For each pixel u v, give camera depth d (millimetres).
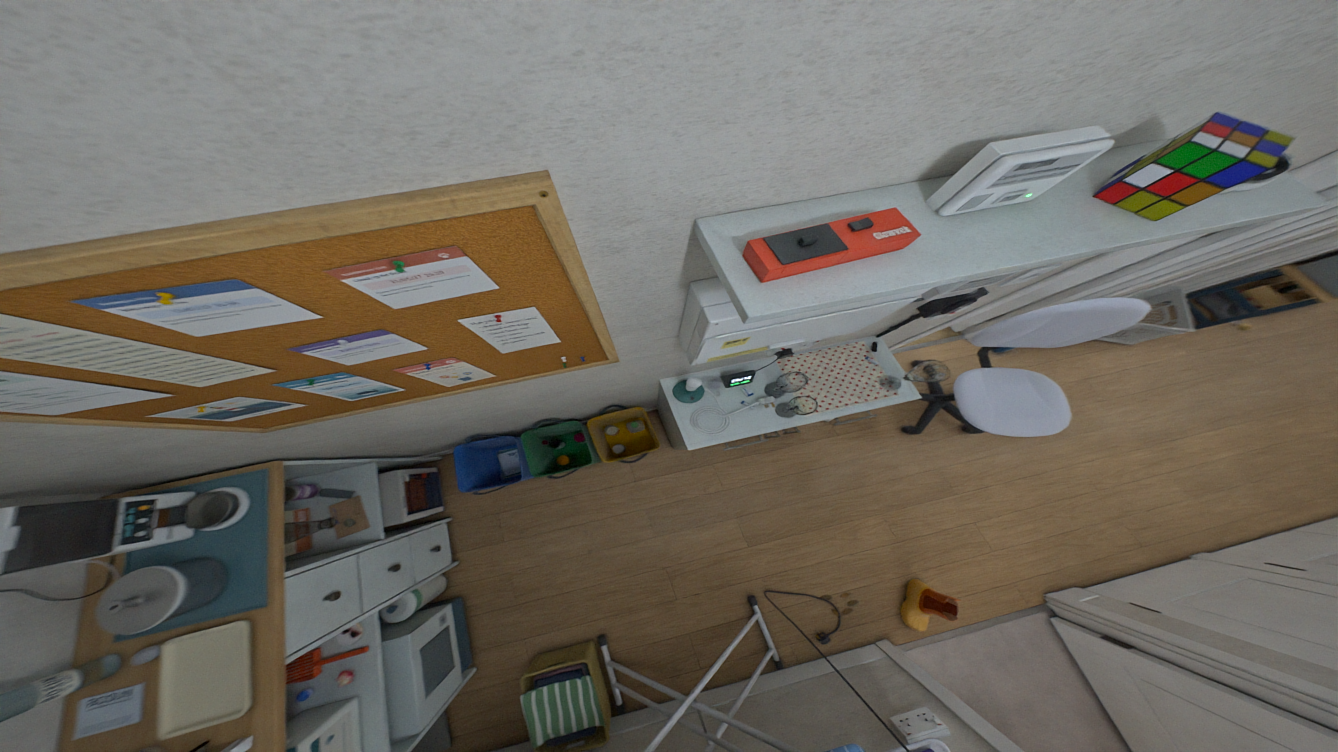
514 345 572
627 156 273
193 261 270
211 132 196
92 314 301
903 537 1737
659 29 195
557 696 1385
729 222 364
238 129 198
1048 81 291
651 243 394
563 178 280
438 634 1544
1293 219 1035
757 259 322
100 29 150
